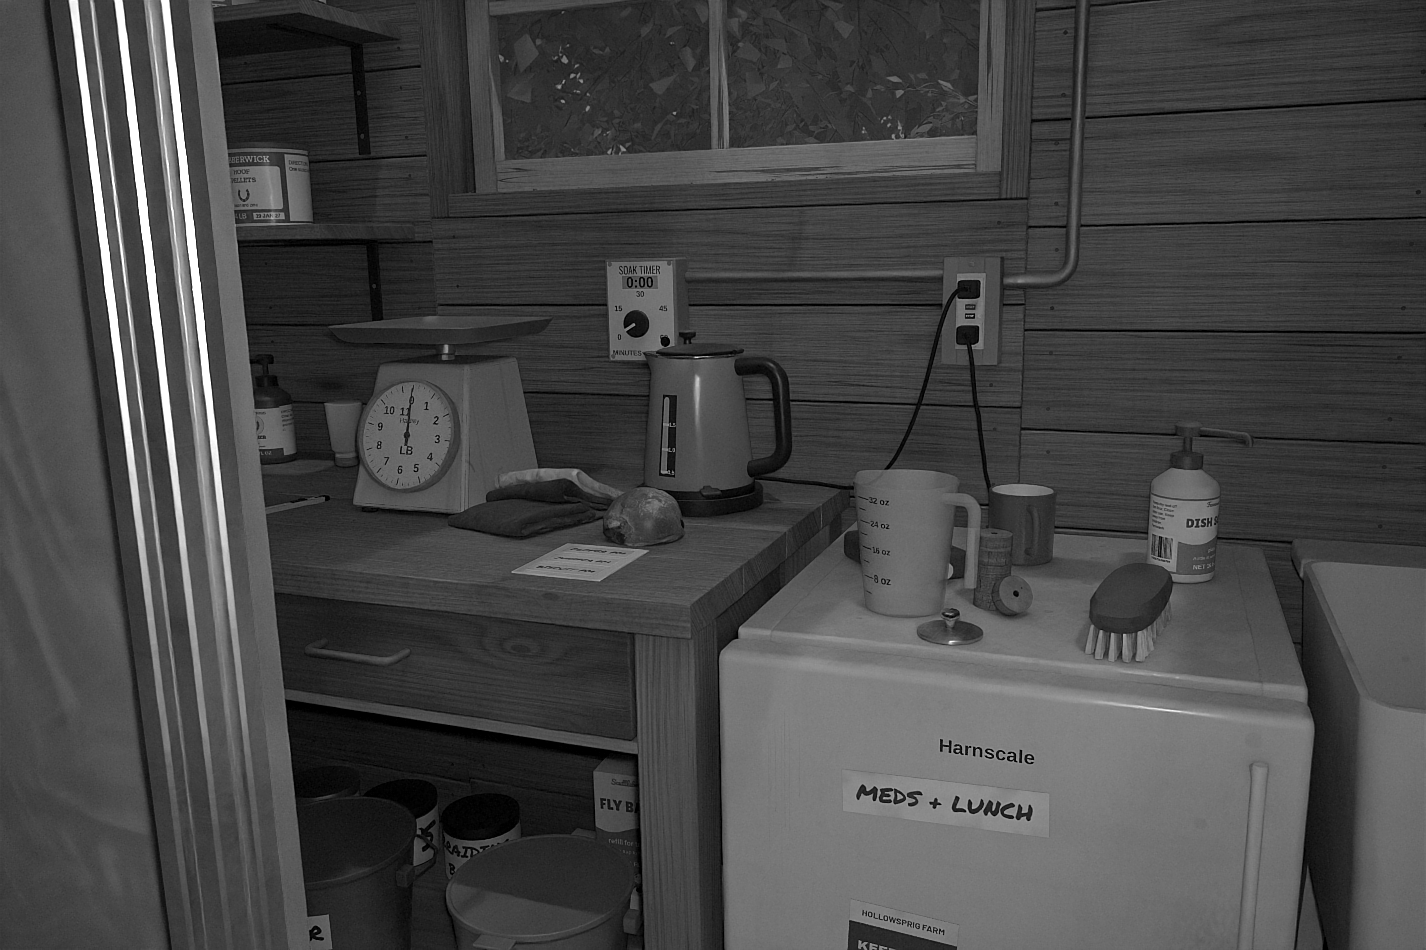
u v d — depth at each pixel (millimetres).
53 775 478
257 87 1974
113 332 376
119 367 379
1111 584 1153
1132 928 1051
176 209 380
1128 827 1034
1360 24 1373
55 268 422
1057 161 1527
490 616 1228
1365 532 1479
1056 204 1537
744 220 1701
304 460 1993
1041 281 1544
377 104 1893
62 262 421
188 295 385
